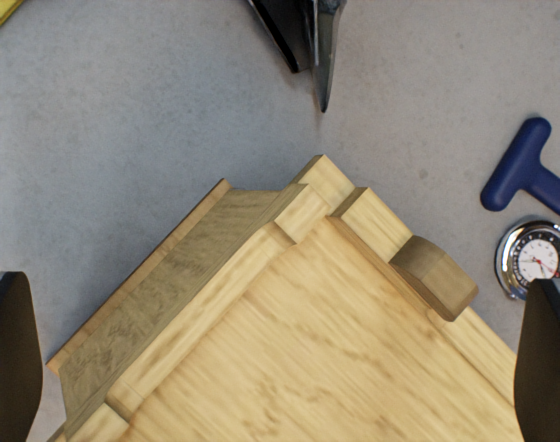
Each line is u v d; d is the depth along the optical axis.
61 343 0.311
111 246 0.313
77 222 0.310
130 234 0.315
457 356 0.230
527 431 0.114
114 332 0.277
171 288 0.262
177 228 0.311
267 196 0.256
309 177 0.214
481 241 0.346
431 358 0.229
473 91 0.342
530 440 0.112
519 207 0.349
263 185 0.325
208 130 0.319
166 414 0.213
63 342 0.311
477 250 0.346
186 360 0.214
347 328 0.223
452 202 0.343
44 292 0.309
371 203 0.210
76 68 0.307
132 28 0.310
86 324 0.305
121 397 0.202
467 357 0.228
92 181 0.310
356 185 0.333
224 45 0.318
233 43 0.319
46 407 0.311
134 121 0.313
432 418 0.230
